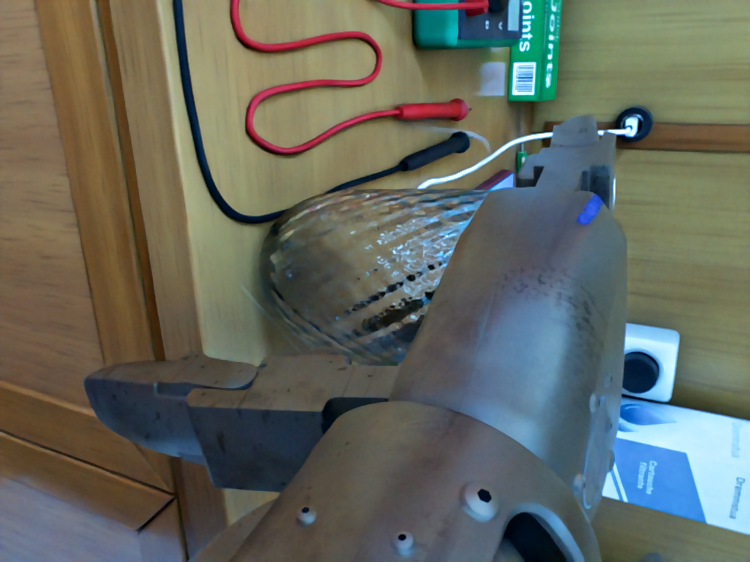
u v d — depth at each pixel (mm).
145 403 168
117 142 279
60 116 289
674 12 577
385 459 102
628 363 637
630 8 592
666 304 659
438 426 108
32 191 321
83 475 375
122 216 290
